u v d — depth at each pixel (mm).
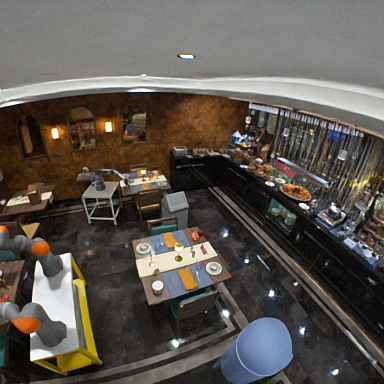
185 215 3191
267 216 3533
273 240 3471
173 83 2911
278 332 1080
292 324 2018
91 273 2491
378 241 2026
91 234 3200
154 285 1614
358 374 1301
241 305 2293
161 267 1905
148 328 1933
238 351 1183
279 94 1658
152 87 2712
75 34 497
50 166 3412
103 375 1376
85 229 3291
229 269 2833
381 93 733
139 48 825
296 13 304
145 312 2111
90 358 1258
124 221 3628
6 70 767
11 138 2726
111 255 2851
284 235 3200
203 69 1571
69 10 311
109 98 3296
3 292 1262
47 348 1011
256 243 3379
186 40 682
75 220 3475
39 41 477
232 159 4521
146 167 4077
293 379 1418
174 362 1618
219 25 479
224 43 680
